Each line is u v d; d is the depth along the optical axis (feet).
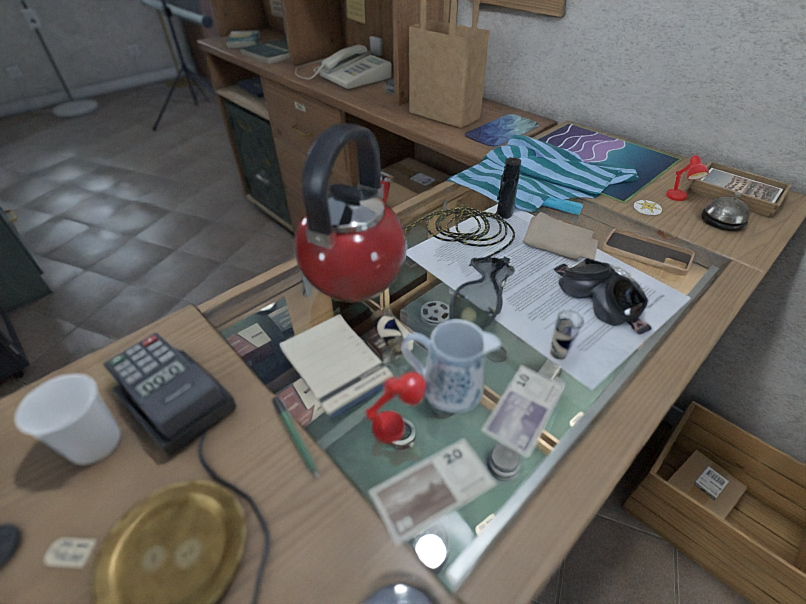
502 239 2.913
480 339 1.922
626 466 1.801
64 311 6.773
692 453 4.724
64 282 7.264
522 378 2.118
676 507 4.067
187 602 1.438
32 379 5.849
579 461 1.814
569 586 4.116
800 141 3.269
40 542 1.598
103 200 9.129
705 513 3.858
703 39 3.393
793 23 3.006
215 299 2.524
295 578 1.513
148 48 13.978
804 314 3.785
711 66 3.436
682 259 2.747
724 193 3.231
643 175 3.547
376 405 1.782
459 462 1.813
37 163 10.339
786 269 3.722
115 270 7.484
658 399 2.029
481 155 3.980
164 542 1.582
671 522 4.211
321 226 2.051
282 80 5.663
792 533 4.412
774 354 4.117
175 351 2.041
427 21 4.353
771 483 4.450
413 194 5.445
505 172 2.927
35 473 1.785
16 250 6.457
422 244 2.900
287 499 1.707
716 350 4.503
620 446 1.862
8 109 12.404
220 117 12.317
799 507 4.368
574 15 3.966
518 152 3.682
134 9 13.266
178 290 7.112
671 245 2.818
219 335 2.329
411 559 1.555
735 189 3.270
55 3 12.043
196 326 2.372
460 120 4.364
